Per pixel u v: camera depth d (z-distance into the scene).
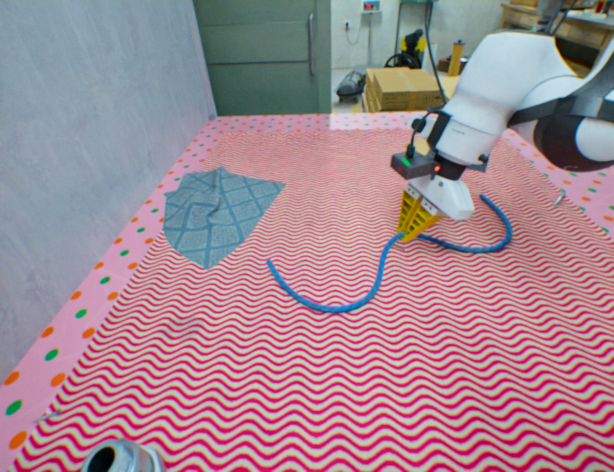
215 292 0.517
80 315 0.494
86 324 0.480
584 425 0.348
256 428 0.359
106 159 0.611
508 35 0.390
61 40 0.510
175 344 0.446
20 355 0.437
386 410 0.368
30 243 0.453
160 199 0.745
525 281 0.507
